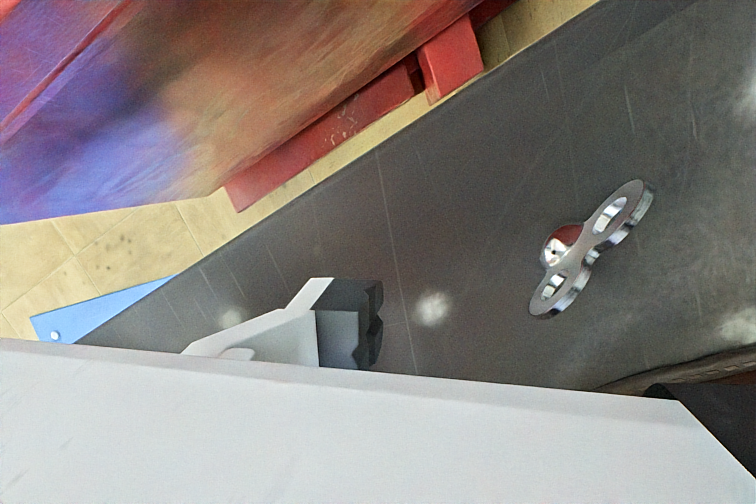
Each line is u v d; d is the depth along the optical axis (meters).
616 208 0.096
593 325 0.127
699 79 0.100
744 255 0.114
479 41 0.709
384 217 0.124
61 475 0.053
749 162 0.105
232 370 0.062
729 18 0.095
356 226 0.127
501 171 0.115
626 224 0.089
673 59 0.099
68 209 0.347
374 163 0.119
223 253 0.137
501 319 0.131
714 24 0.096
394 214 0.123
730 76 0.099
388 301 0.134
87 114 0.220
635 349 0.128
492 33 0.702
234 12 0.213
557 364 0.134
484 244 0.123
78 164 0.273
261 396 0.056
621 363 0.131
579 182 0.113
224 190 0.877
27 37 0.145
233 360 0.065
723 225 0.112
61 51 0.162
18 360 0.077
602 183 0.112
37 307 1.069
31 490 0.052
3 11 0.131
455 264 0.127
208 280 0.141
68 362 0.072
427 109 0.761
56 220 0.964
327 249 0.131
